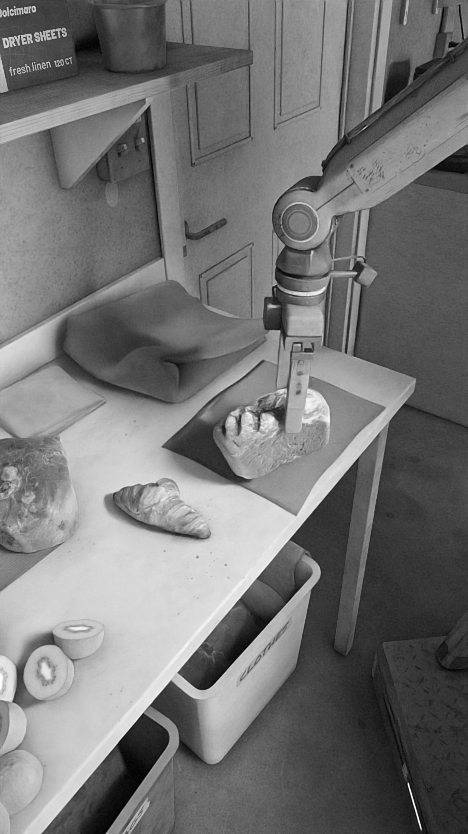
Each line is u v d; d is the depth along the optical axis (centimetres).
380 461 128.2
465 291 214.1
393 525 206.1
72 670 70.9
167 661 74.5
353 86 190.9
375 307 239.0
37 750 67.1
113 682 72.7
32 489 84.2
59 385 115.3
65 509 85.3
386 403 110.9
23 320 116.9
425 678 145.8
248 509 92.6
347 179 69.9
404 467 226.7
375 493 134.2
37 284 116.5
